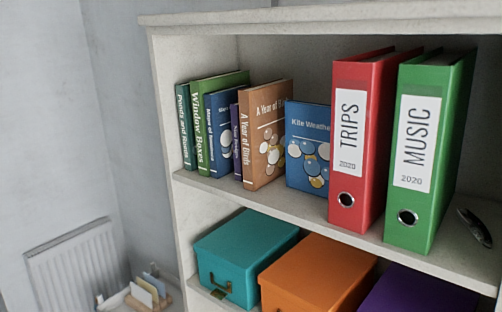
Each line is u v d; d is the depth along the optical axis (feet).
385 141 2.314
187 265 3.772
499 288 1.833
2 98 5.054
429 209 1.994
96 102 6.071
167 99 3.184
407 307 2.687
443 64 2.036
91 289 6.336
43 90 5.426
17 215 5.489
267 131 2.914
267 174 3.028
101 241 6.306
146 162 5.697
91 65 5.890
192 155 3.340
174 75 3.191
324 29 1.999
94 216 6.443
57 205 5.913
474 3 1.499
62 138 5.768
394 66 2.188
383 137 2.271
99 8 5.273
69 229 6.143
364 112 2.061
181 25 2.699
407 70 1.849
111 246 6.485
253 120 2.756
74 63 5.686
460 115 2.246
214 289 3.534
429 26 1.671
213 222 3.946
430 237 2.083
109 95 5.809
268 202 2.763
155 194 5.808
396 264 3.134
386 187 2.507
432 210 1.989
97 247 6.285
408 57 2.358
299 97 3.415
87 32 5.671
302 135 2.734
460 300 2.723
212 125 3.027
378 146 2.231
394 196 2.095
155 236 6.213
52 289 5.808
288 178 2.951
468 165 2.663
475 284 1.898
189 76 3.317
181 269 3.754
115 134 6.055
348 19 1.854
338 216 2.390
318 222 2.472
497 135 2.491
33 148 5.477
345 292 2.863
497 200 2.609
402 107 1.918
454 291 2.810
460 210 2.448
